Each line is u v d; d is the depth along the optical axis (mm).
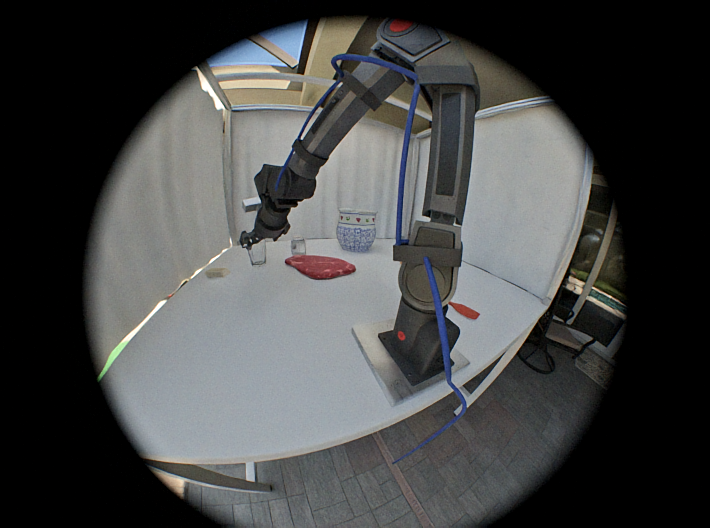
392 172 1015
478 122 519
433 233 134
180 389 137
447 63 66
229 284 412
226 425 121
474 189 682
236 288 394
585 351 1096
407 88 1277
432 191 135
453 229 125
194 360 182
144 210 217
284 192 239
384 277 521
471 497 390
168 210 313
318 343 256
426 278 153
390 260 699
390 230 1241
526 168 410
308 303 359
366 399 176
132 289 196
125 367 122
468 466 542
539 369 1025
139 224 211
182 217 383
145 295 235
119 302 160
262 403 155
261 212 316
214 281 422
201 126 362
